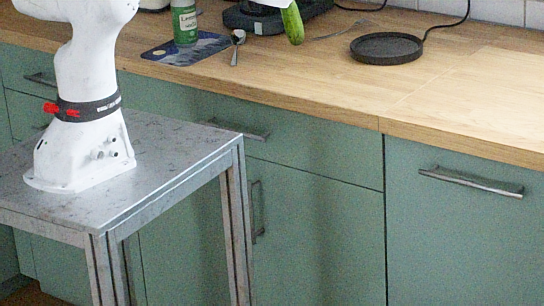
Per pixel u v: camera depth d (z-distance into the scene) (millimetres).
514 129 2289
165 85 2780
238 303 2458
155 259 3063
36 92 3102
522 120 2325
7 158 2264
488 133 2279
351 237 2596
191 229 2926
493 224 2341
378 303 2623
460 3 2892
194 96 2733
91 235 2006
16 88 3150
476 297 2441
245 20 2893
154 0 3073
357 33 2858
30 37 3000
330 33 2870
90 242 2008
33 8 2088
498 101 2420
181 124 2363
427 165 2387
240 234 2367
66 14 2063
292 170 2629
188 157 2217
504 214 2315
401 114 2390
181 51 2814
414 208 2452
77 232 2018
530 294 2351
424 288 2521
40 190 2127
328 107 2468
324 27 2913
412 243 2493
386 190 2480
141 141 2298
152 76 2771
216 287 2953
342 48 2767
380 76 2589
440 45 2745
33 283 3631
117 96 2171
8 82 3162
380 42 2743
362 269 2613
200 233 2910
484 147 2262
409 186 2437
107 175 2151
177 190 2157
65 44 2131
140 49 2849
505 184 2286
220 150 2247
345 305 2691
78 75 2110
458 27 2852
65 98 2144
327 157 2548
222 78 2638
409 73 2594
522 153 2213
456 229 2404
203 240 2913
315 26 2925
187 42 2819
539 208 2258
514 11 2808
